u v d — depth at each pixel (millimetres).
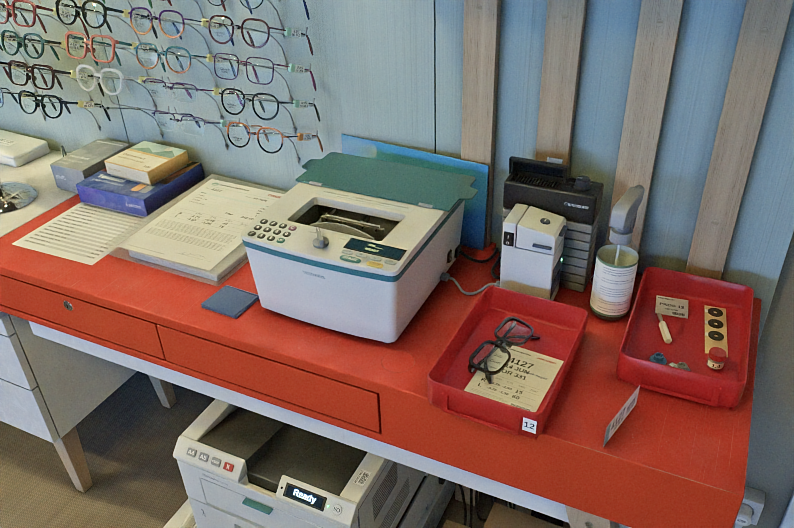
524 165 1190
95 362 1752
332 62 1316
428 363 1076
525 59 1155
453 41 1192
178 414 2071
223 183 1546
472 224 1321
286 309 1158
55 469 1913
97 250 1381
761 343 1279
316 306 1118
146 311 1211
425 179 1233
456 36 1186
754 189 1102
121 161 1521
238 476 1279
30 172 1689
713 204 1120
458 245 1279
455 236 1247
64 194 1587
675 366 1037
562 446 947
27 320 1543
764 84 1002
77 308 1303
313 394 1125
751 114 1029
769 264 1152
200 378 1243
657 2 1008
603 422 965
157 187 1492
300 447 1357
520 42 1144
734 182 1089
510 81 1185
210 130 1537
